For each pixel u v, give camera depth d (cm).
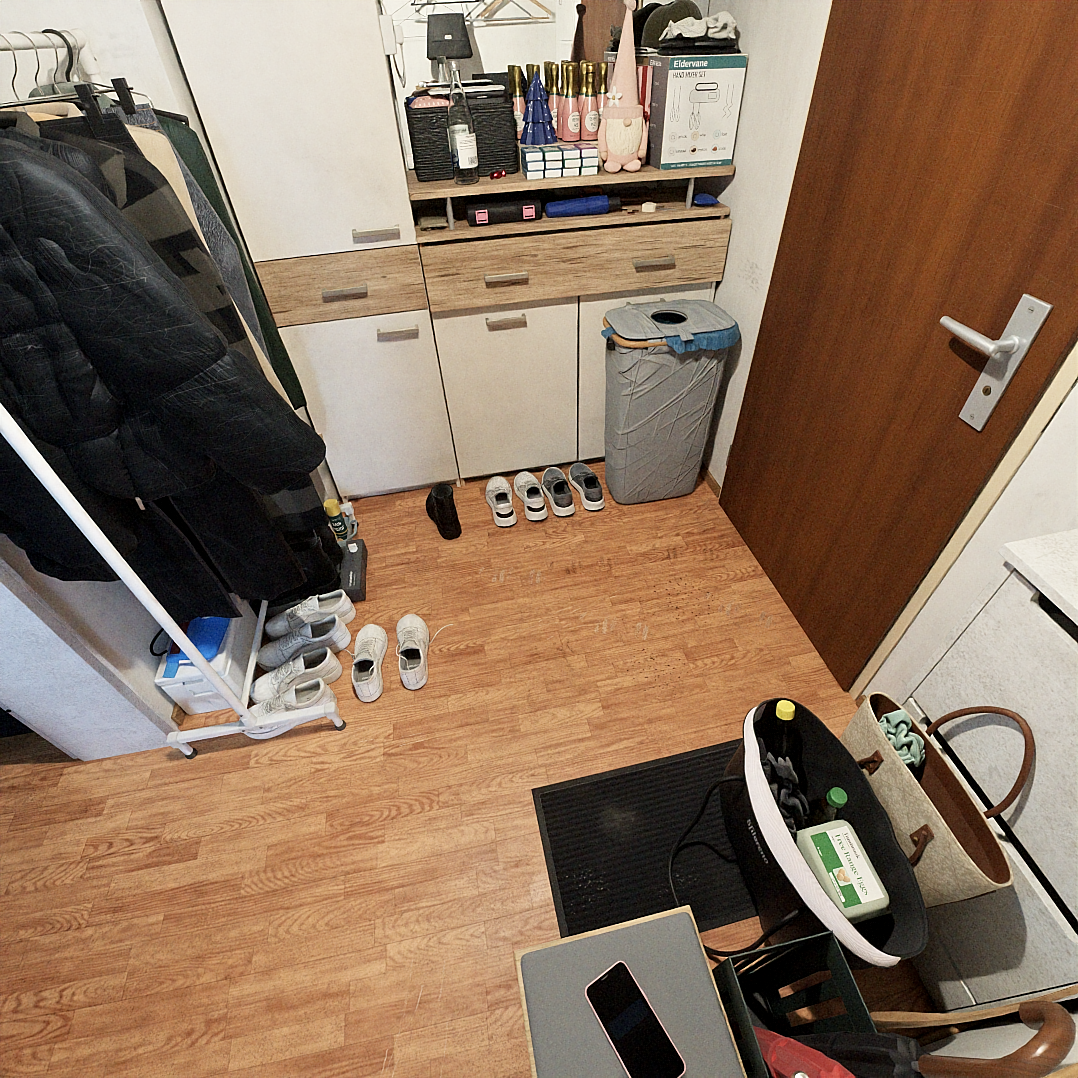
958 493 109.7
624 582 193.9
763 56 148.6
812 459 156.2
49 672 124.2
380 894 125.8
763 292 170.2
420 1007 110.3
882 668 144.7
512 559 204.0
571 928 119.4
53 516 96.8
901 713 93.0
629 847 131.2
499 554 206.1
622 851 130.6
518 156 171.3
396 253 168.0
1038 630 73.2
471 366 198.6
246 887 127.3
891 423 124.5
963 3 89.4
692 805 137.8
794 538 171.9
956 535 113.9
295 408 160.8
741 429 193.7
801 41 133.1
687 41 149.5
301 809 140.5
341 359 186.9
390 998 111.5
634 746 150.3
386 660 173.4
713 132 164.5
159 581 132.6
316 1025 108.4
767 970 106.4
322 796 142.8
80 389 83.9
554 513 221.0
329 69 135.1
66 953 117.5
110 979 114.0
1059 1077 16.4
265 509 132.1
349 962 116.3
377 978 114.1
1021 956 82.5
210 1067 103.5
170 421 91.8
